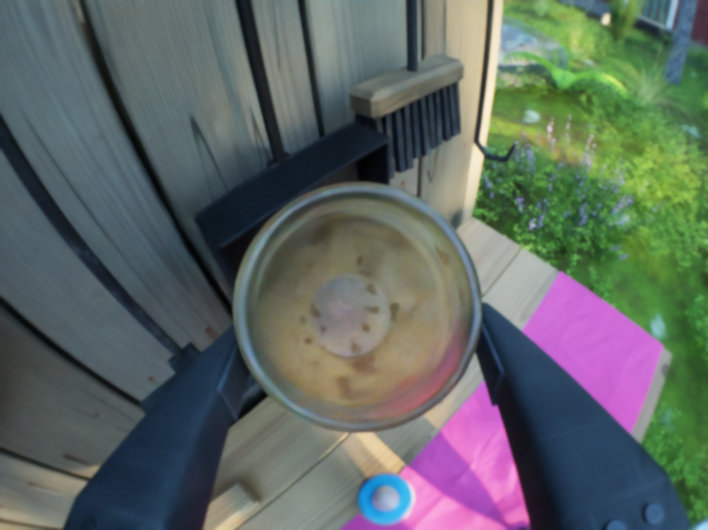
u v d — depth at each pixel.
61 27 0.098
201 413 0.071
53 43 0.100
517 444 0.062
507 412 0.070
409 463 0.346
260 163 0.249
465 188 0.551
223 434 0.077
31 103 0.108
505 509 0.295
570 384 0.064
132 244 0.203
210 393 0.077
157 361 0.272
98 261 0.141
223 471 0.348
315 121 0.263
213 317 0.299
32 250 0.146
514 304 0.462
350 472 0.345
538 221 1.436
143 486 0.051
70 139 0.137
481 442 0.350
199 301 0.277
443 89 0.249
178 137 0.189
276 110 0.231
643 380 0.357
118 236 0.192
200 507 0.058
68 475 0.237
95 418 0.240
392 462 0.348
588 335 0.415
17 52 0.087
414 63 0.220
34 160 0.125
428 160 0.419
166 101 0.170
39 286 0.158
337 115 0.275
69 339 0.192
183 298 0.262
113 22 0.118
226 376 0.083
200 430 0.068
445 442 0.356
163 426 0.066
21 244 0.138
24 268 0.145
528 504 0.053
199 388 0.078
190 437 0.065
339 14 0.214
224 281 0.287
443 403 0.387
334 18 0.213
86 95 0.131
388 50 0.269
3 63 0.084
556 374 0.068
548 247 1.374
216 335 0.314
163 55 0.151
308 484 0.338
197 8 0.146
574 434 0.053
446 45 0.316
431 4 0.265
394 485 0.245
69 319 0.186
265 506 0.326
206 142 0.206
